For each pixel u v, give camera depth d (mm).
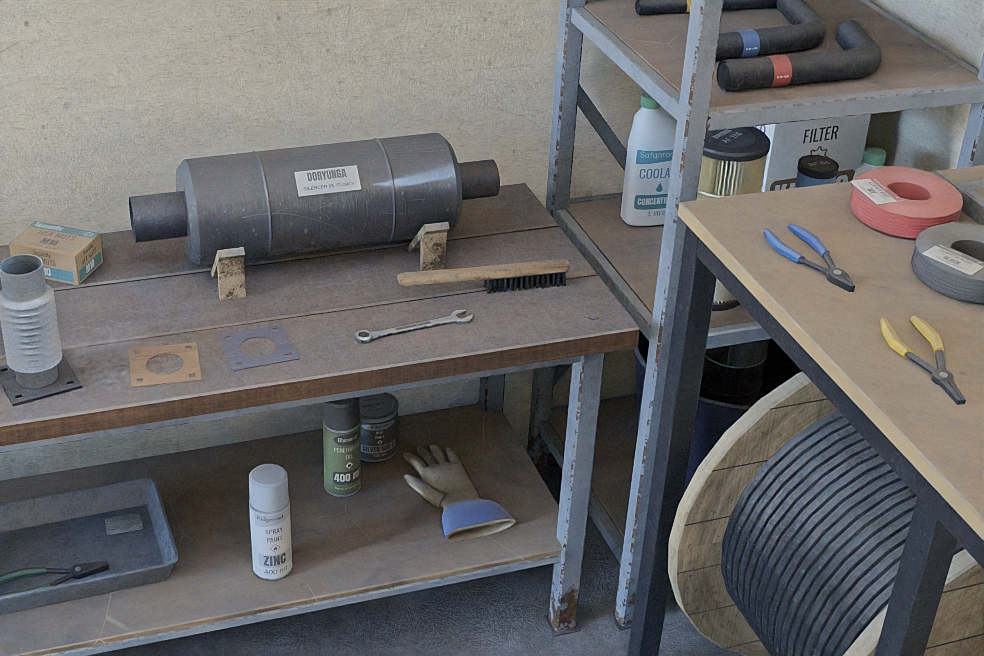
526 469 2656
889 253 1900
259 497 2280
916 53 2315
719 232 1928
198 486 2571
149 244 2380
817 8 2476
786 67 2136
